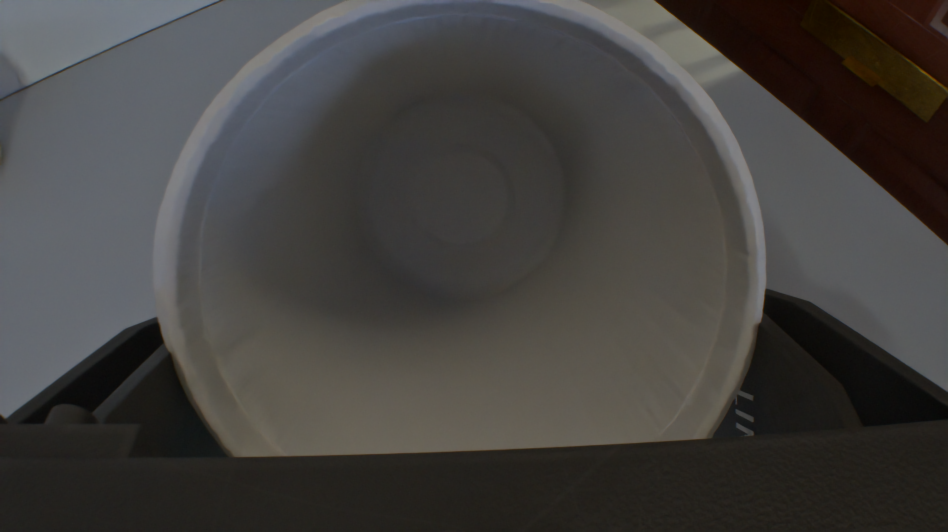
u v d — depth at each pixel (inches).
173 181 3.27
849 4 37.17
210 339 3.71
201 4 26.26
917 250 21.13
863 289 20.34
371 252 6.82
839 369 3.73
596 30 3.15
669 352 4.24
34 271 20.07
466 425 4.98
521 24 3.40
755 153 23.04
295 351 4.63
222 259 3.86
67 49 24.12
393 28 3.42
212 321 3.76
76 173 22.05
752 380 3.66
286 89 3.50
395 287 6.74
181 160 3.24
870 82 37.95
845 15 37.46
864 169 42.34
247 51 25.12
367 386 5.06
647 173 4.45
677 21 26.48
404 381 5.37
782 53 43.01
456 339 6.22
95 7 23.67
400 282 6.91
